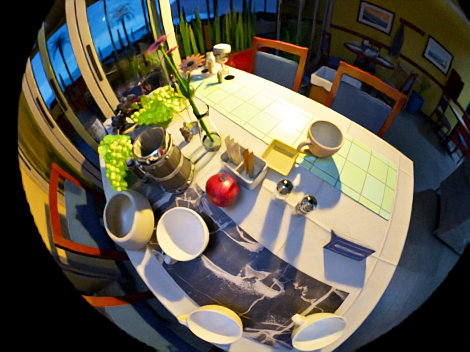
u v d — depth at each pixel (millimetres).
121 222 216
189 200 308
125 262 496
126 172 338
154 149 301
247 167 331
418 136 1420
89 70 336
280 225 274
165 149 246
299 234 259
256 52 939
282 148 408
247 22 1372
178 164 290
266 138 443
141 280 438
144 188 313
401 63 1664
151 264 181
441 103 1116
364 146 417
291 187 257
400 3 984
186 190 325
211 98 586
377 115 604
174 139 440
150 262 183
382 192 300
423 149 1238
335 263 202
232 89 632
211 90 630
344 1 1810
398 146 1310
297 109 540
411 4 795
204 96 598
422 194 814
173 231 235
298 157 396
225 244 245
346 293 136
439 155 1107
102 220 598
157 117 433
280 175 361
